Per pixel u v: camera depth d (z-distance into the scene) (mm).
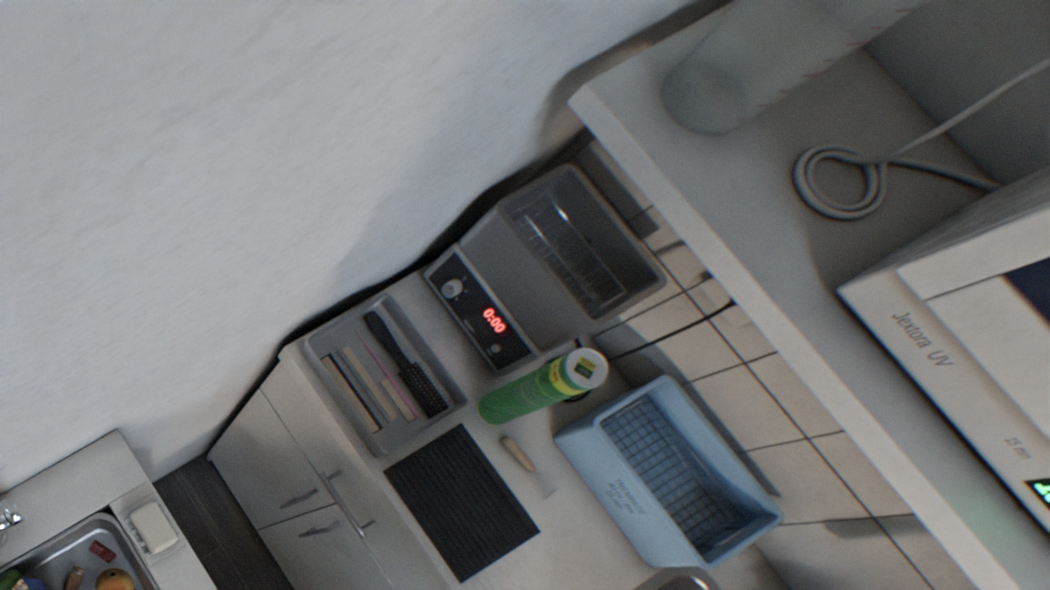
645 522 811
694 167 512
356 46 331
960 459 466
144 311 515
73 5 214
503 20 395
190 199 384
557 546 853
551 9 418
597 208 751
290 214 496
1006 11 466
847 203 506
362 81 368
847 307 489
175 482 1786
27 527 833
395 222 686
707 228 502
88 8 218
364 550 1079
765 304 494
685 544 770
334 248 648
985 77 490
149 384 742
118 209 349
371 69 361
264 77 311
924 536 677
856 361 480
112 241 378
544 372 752
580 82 593
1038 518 447
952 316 423
